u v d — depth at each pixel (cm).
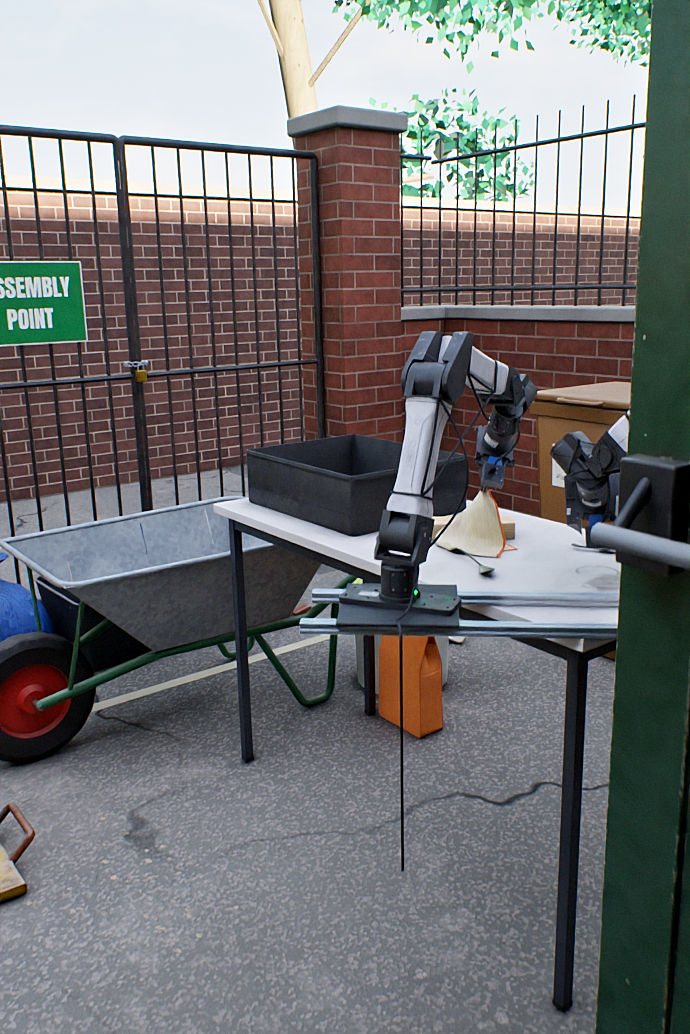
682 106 94.5
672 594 105.3
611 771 117.5
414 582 146.5
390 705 268.4
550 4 765.5
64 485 350.1
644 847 115.0
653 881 114.6
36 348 557.6
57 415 343.3
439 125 890.7
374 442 244.0
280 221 646.7
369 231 397.0
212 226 615.0
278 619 270.8
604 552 183.6
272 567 258.0
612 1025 124.9
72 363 573.1
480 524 188.4
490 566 176.1
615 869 119.7
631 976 120.4
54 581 224.7
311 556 203.8
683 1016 115.4
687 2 92.2
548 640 149.1
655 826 112.9
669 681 107.6
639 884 116.7
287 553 258.5
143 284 592.4
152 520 293.2
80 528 277.8
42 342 333.2
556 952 159.7
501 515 214.5
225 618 257.9
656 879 114.2
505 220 783.1
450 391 145.7
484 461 178.0
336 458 248.6
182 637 252.1
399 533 145.4
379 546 148.4
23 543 266.7
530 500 415.2
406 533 144.7
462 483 216.0
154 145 346.8
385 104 865.3
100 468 597.5
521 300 813.5
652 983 117.6
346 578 279.5
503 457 169.5
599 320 366.7
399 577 145.1
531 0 734.7
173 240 599.6
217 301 627.7
